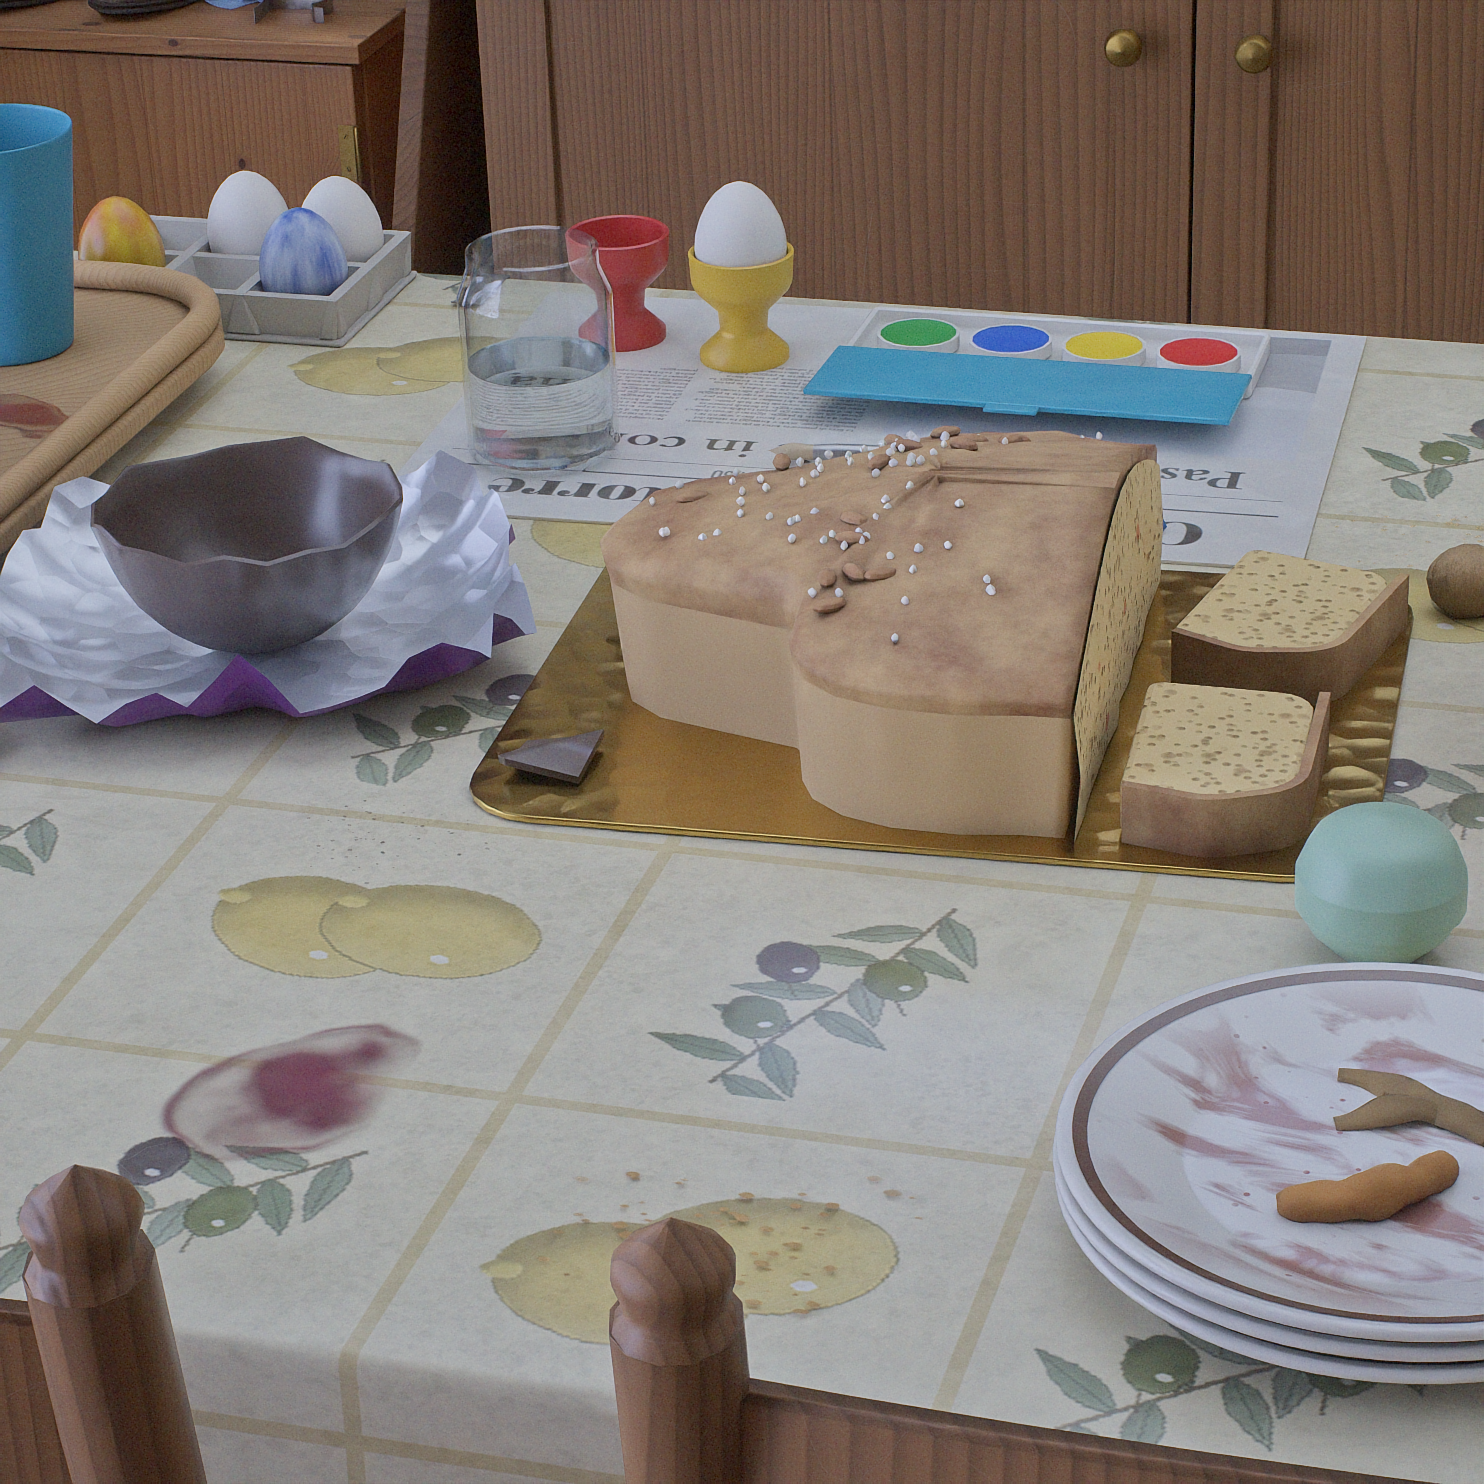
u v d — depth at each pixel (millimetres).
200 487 1520
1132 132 2984
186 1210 1138
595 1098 1187
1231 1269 1044
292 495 1525
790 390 1721
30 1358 911
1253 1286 1034
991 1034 1214
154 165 3368
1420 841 1222
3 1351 910
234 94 3314
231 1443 1094
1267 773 1315
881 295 3115
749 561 1374
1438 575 1473
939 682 1302
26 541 1539
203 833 1357
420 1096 1192
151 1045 1226
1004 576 1337
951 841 1325
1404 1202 1071
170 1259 1115
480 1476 1073
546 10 3082
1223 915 1278
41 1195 882
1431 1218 1075
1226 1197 1088
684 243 3144
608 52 3086
